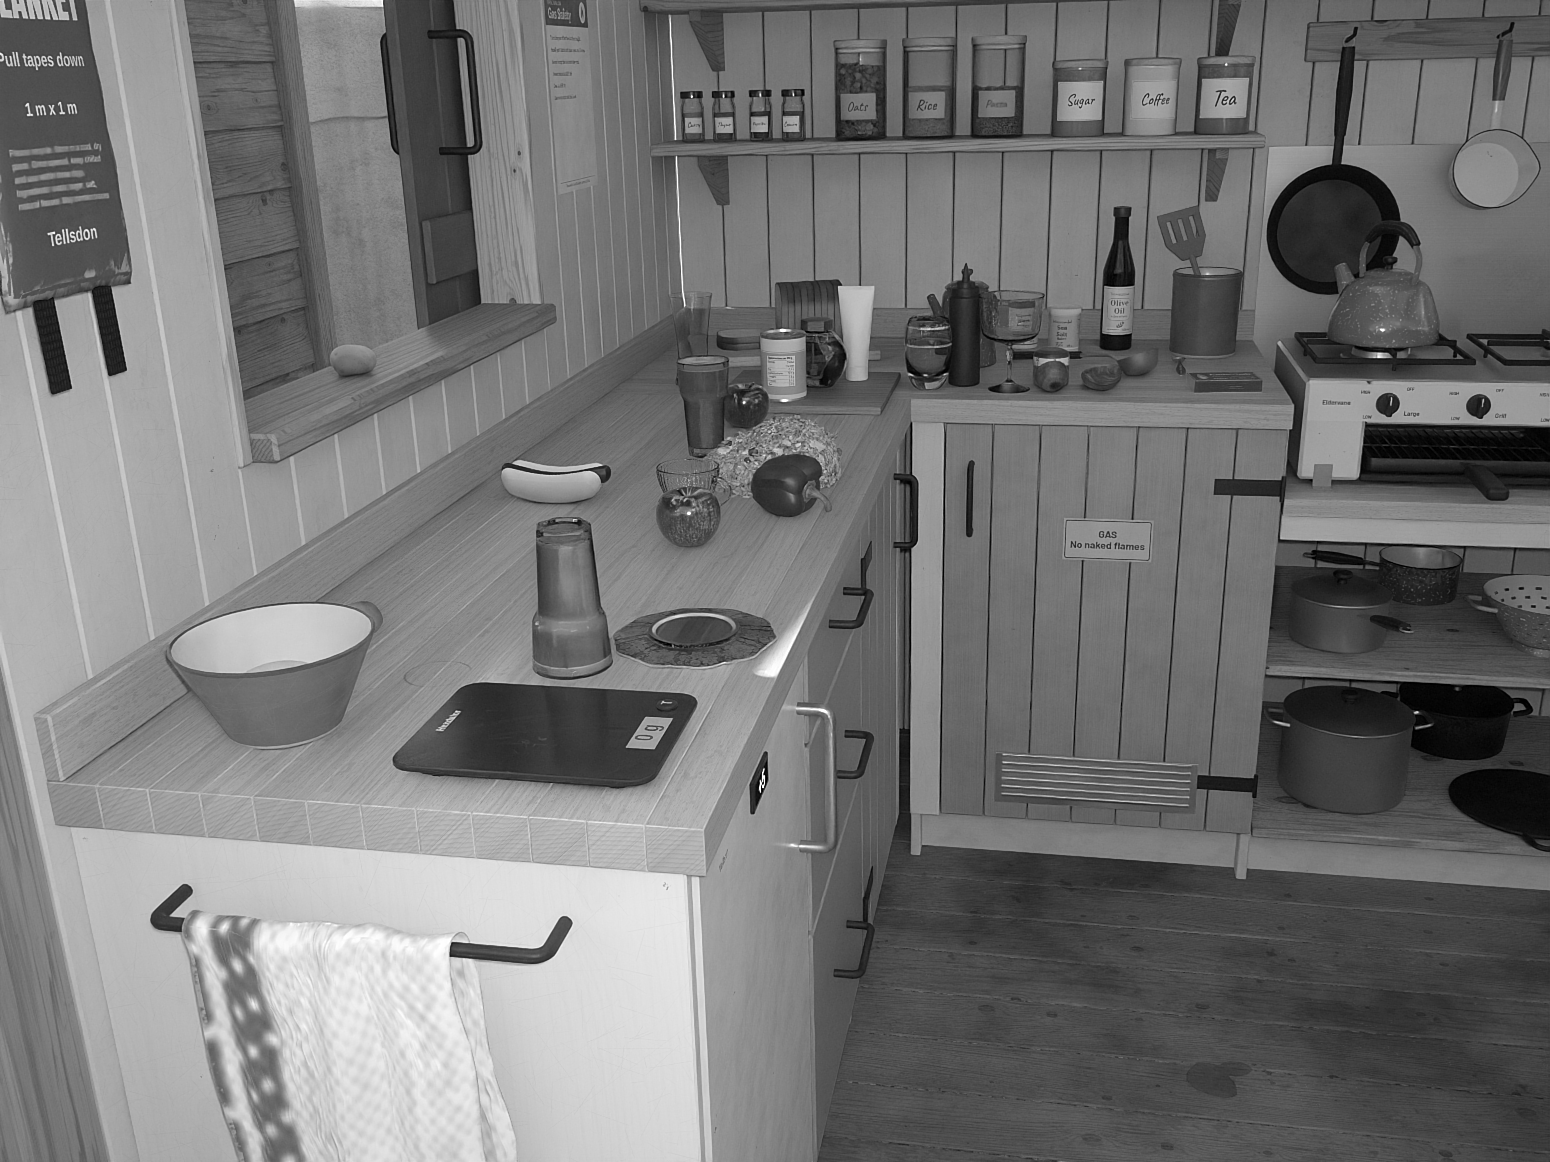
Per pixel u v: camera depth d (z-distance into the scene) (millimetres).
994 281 2967
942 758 2702
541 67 2226
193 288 1360
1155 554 2500
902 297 3012
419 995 1125
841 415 2364
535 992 1183
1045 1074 2186
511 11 2113
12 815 1149
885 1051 2246
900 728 3338
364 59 3832
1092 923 2567
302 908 1199
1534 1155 2003
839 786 1940
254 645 1308
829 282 2842
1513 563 2967
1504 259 2775
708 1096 1232
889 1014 2333
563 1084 1209
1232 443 2414
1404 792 2750
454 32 2070
